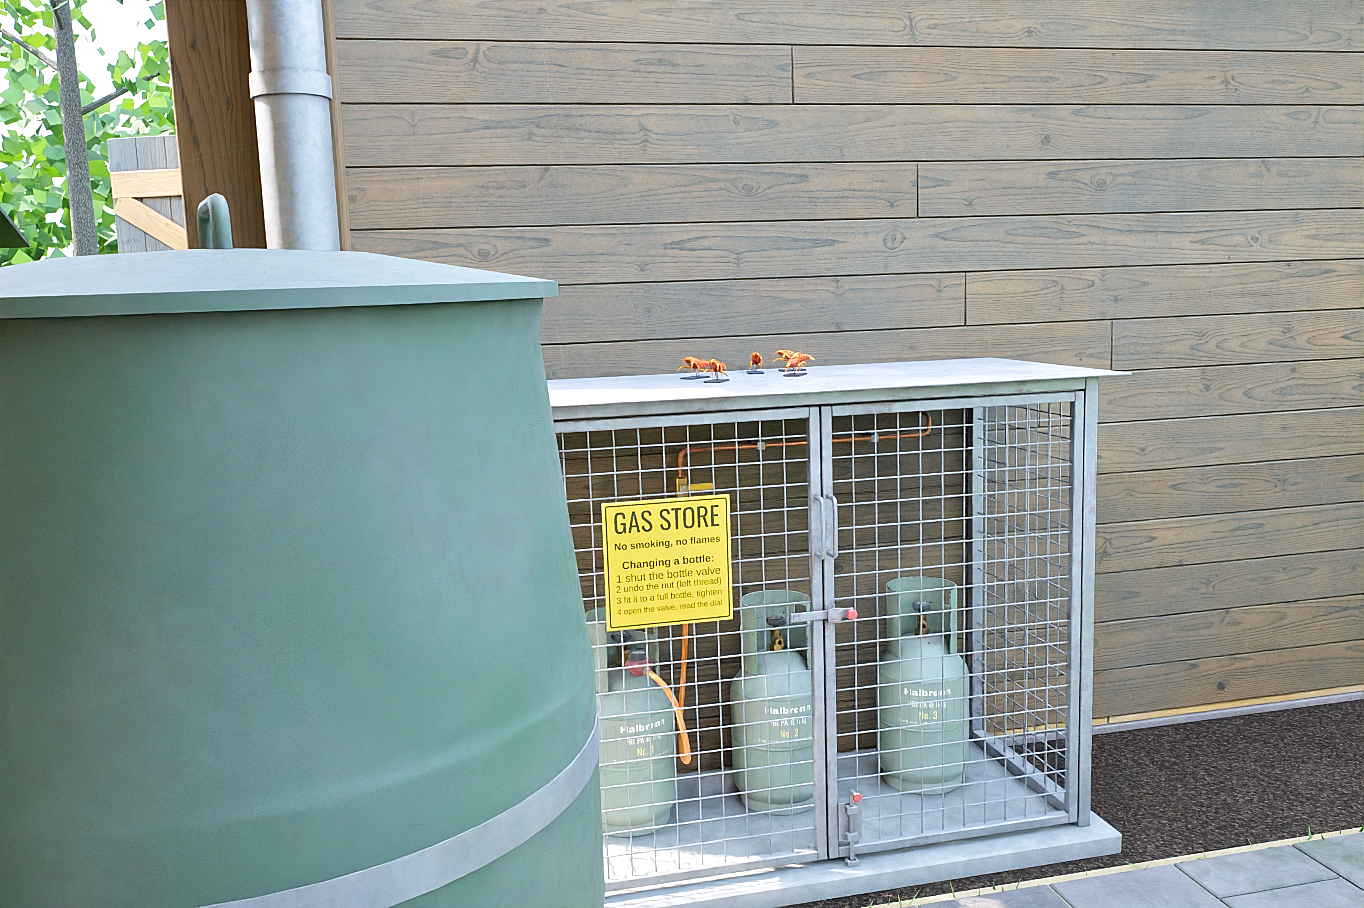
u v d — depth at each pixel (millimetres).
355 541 729
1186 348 3114
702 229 2771
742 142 2765
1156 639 3215
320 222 1275
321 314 711
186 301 663
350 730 725
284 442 706
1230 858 2482
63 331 667
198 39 1292
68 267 749
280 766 705
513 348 857
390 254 2617
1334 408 3251
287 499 706
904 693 2729
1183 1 2976
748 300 2821
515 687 821
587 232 2710
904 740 2747
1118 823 2687
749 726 2663
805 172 2810
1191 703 3270
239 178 1321
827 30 2776
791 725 2637
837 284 2867
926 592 2872
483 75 2610
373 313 732
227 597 693
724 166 2763
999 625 3097
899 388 2339
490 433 816
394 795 740
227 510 692
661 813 2619
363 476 733
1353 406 3264
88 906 686
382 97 2568
